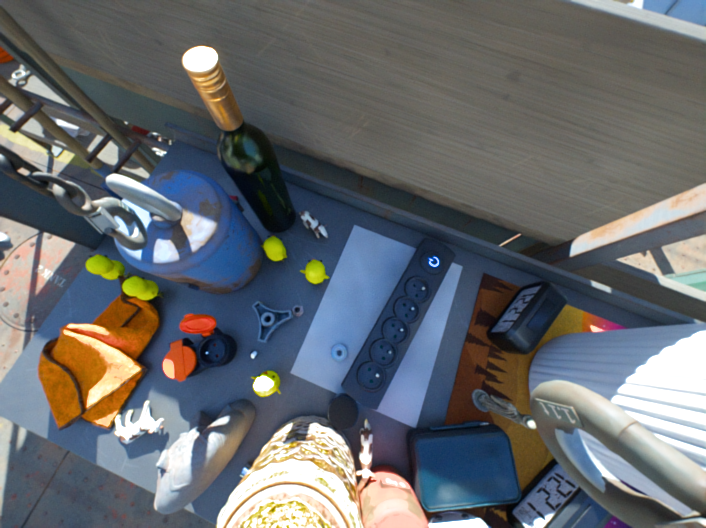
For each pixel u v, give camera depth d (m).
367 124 0.414
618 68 0.240
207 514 0.389
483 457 0.378
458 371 0.451
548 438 0.117
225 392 0.435
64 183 0.192
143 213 0.330
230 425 0.354
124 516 1.042
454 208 0.524
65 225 0.439
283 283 0.488
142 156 0.734
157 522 1.040
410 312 0.450
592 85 0.259
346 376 0.419
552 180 0.377
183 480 0.295
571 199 0.394
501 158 0.376
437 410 0.436
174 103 0.567
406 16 0.266
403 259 0.503
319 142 0.499
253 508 0.234
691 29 0.209
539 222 0.466
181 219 0.329
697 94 0.236
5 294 1.261
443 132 0.374
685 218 0.351
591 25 0.222
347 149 0.486
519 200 0.437
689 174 0.299
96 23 0.441
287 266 0.497
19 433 1.109
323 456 0.294
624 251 0.451
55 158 1.480
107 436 0.413
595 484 0.102
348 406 0.401
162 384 0.435
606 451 0.310
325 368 0.445
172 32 0.397
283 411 0.429
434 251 0.466
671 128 0.266
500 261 0.505
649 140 0.284
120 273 0.442
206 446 0.315
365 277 0.491
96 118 0.603
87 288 0.475
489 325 0.474
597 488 0.102
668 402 0.245
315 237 0.515
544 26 0.234
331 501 0.239
